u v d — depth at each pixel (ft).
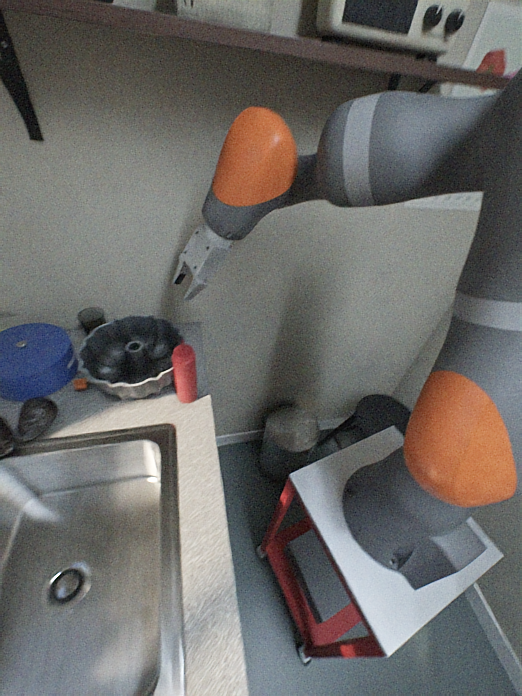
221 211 1.783
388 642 1.908
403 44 1.838
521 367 1.234
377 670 3.777
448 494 1.416
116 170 2.308
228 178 1.667
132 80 1.985
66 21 1.753
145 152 2.271
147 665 1.942
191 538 1.975
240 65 2.054
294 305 3.662
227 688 1.540
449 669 3.863
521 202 1.010
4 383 2.326
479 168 1.291
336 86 2.255
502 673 3.897
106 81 1.961
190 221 2.696
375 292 3.818
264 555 4.232
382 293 3.858
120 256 2.771
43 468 2.332
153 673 1.921
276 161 1.576
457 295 1.414
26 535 2.337
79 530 2.400
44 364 2.436
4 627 1.982
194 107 2.153
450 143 1.273
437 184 1.367
